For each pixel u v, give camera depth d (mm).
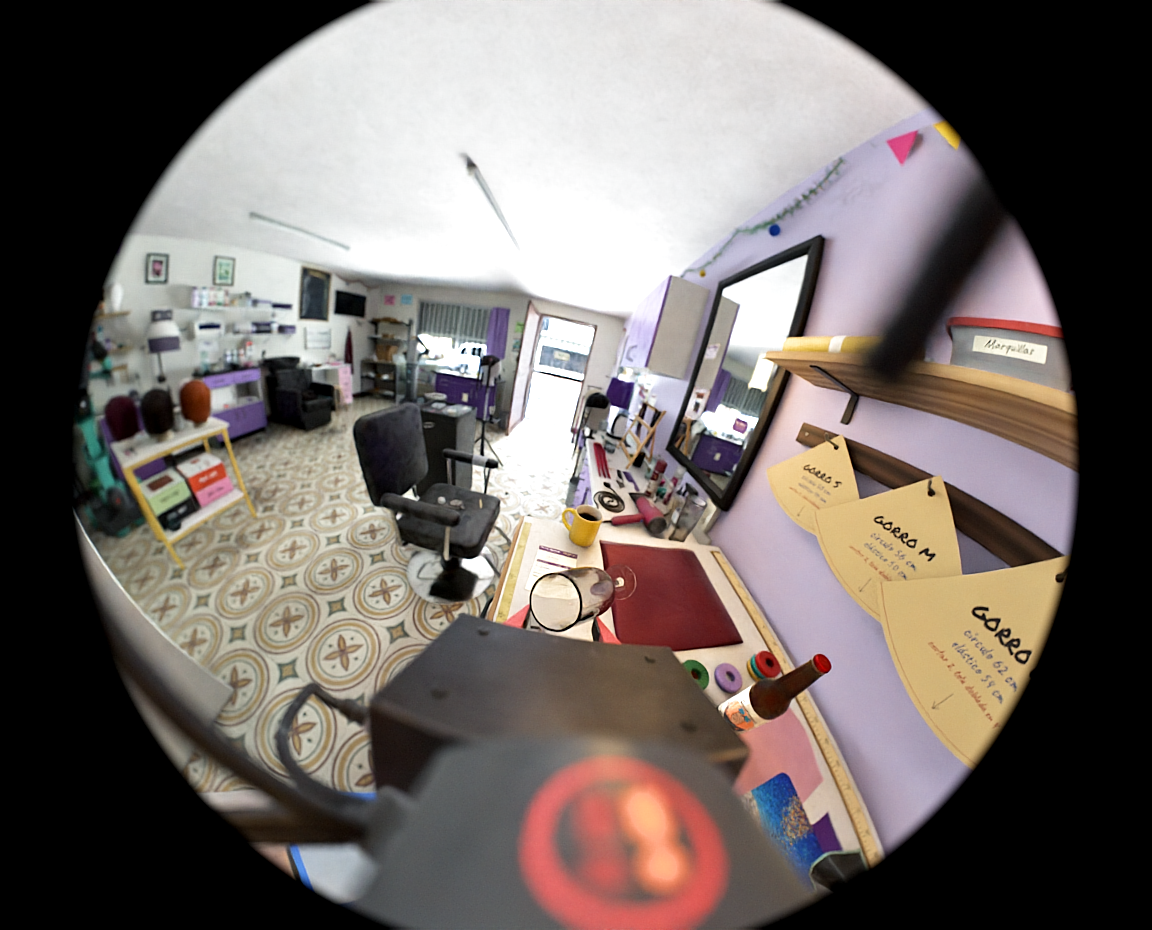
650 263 1632
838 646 294
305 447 1968
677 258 1421
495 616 402
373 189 838
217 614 456
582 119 472
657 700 73
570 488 2260
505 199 1079
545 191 975
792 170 402
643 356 1406
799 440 530
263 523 1025
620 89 323
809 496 459
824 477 427
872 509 292
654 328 1271
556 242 1619
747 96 221
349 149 466
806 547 459
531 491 2468
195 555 554
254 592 670
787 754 193
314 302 2318
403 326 3879
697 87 252
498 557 1568
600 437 2014
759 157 420
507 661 88
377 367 4181
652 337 1283
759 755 203
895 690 149
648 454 1690
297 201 704
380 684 666
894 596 202
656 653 113
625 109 400
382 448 911
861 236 294
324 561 1051
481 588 1293
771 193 555
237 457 1374
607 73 269
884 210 205
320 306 2449
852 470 358
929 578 161
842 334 410
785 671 344
